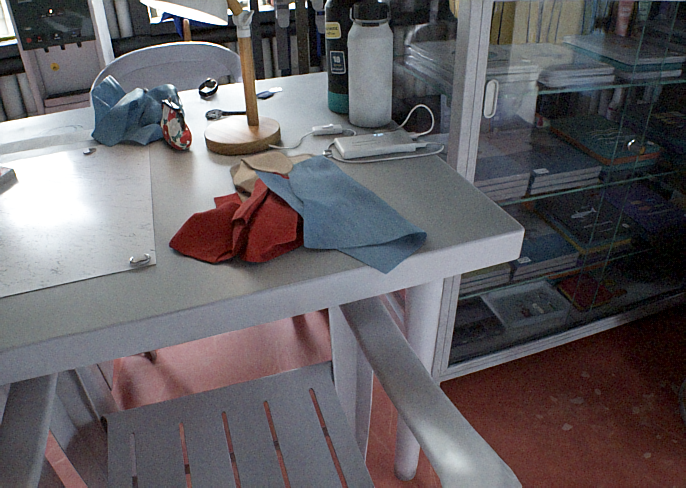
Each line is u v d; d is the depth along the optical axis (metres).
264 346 1.531
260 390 0.855
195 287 0.627
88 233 0.738
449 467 0.450
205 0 0.760
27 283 0.639
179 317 0.594
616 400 1.310
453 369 1.330
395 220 0.727
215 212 0.715
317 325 1.603
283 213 0.714
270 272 0.650
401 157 0.921
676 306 1.606
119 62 1.530
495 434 1.246
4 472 0.489
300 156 0.933
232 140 0.952
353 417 1.046
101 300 0.609
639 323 1.554
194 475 0.738
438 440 0.492
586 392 1.340
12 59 2.127
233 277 0.643
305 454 0.767
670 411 1.266
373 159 0.923
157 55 1.569
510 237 0.713
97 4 1.927
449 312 1.201
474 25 0.835
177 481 0.729
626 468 1.139
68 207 0.807
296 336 1.564
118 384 1.409
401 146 0.938
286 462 0.758
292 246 0.694
